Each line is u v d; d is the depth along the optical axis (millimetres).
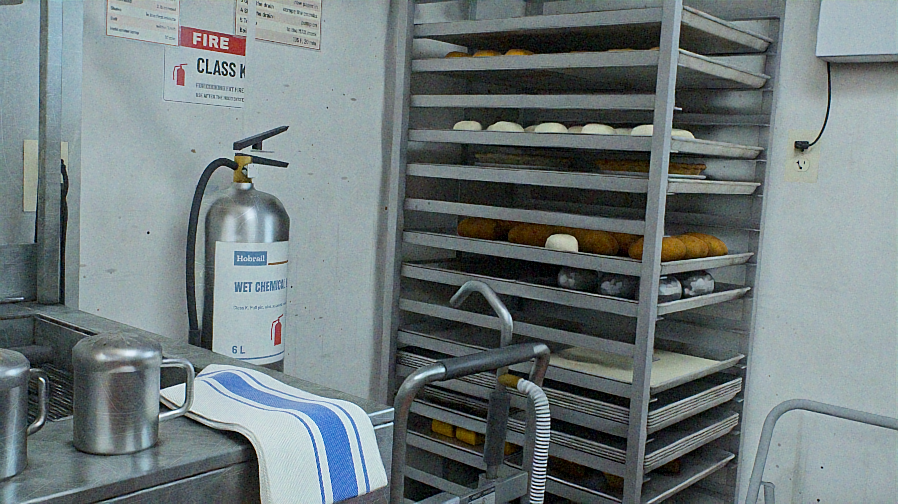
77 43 1462
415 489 2266
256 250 1549
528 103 1748
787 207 1966
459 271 2098
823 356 1929
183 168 1642
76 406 719
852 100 1869
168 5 1579
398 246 1976
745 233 2030
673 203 2142
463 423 1892
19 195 1417
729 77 1749
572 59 1679
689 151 1652
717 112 2061
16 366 650
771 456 2013
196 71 1639
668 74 1526
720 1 2045
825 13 1792
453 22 1863
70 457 706
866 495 1884
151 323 1627
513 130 1890
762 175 1922
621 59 1612
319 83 1870
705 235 1918
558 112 2251
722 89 1939
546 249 1744
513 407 1939
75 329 1207
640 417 1589
